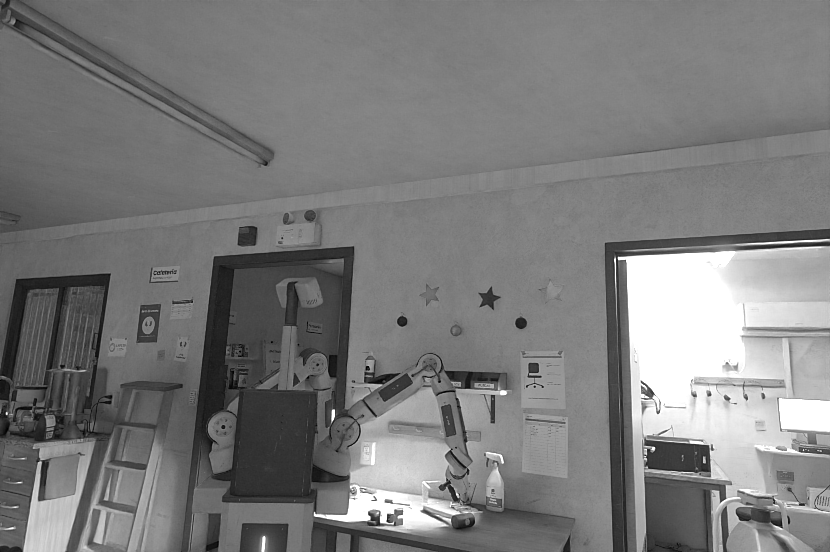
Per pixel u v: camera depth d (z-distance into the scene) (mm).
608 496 2318
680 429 4576
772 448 4162
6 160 2912
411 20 1609
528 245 2675
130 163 2884
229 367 4572
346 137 2450
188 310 3595
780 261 4490
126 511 3185
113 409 3730
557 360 2513
